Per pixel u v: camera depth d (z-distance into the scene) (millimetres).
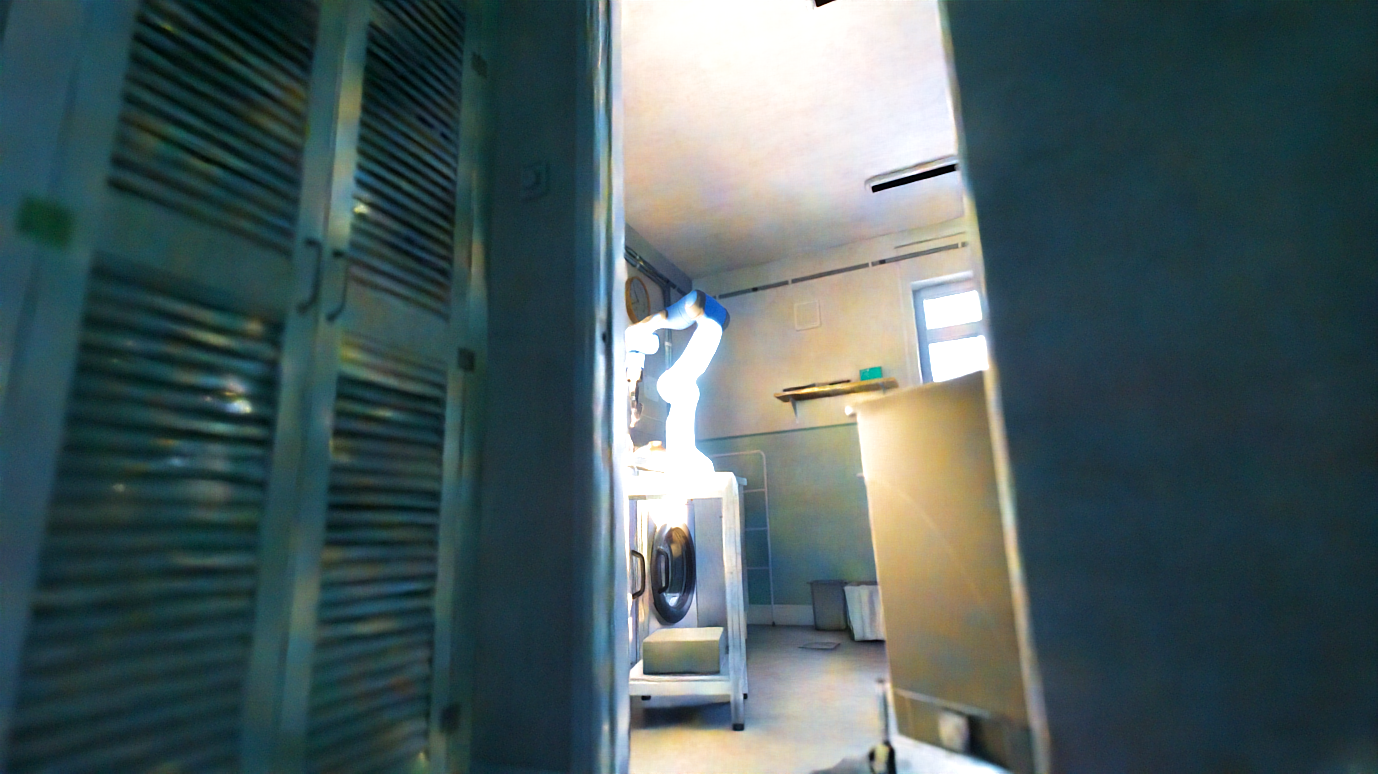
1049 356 1000
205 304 1059
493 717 1444
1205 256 901
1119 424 932
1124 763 870
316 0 1317
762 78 2917
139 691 910
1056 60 1061
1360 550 768
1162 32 975
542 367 1562
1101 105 1010
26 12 871
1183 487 877
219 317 1067
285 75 1239
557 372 1538
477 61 1759
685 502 3150
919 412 1487
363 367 1328
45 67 884
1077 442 960
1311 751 767
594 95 1627
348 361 1300
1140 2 999
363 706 1229
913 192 3962
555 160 1667
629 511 2635
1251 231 875
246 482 1087
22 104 857
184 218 1039
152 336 982
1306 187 848
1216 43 932
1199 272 903
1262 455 834
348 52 1364
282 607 1102
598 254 1547
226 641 1028
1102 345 960
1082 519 941
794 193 3915
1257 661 807
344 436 1265
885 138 3403
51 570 836
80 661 862
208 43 1112
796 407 4577
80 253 899
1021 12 1107
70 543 856
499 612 1489
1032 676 1044
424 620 1383
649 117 3154
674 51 2734
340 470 1252
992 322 1058
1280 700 789
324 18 1318
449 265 1588
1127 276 954
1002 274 1061
